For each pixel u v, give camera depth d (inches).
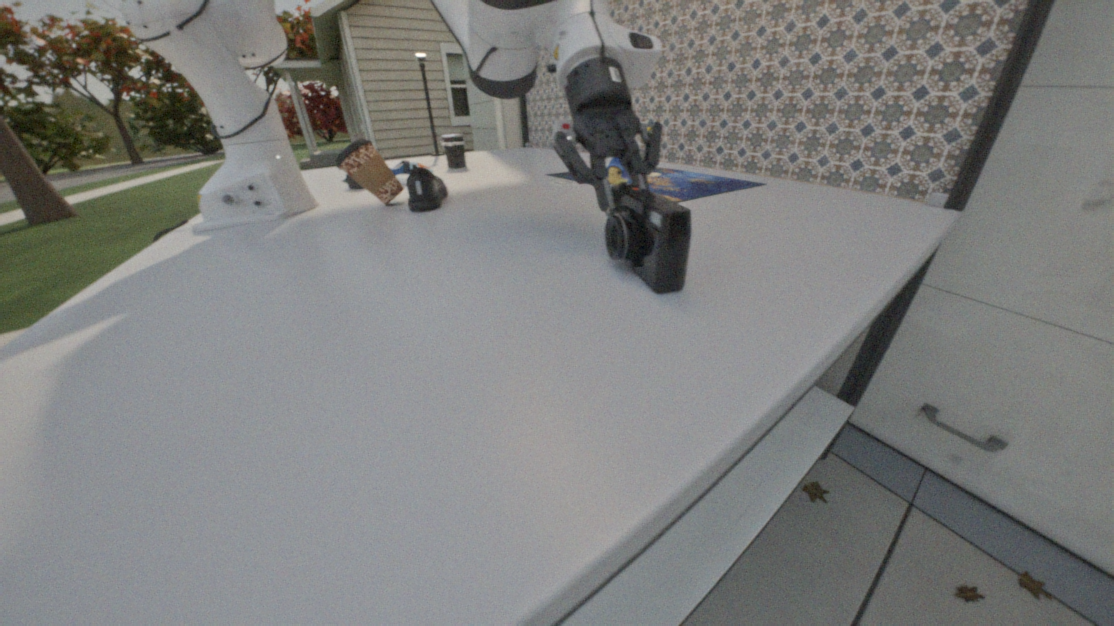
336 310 11.41
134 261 17.18
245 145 22.18
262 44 21.83
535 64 17.52
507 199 26.54
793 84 30.64
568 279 13.22
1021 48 18.17
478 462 6.20
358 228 20.63
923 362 32.75
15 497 5.13
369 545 4.86
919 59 22.89
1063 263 22.98
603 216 21.36
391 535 5.00
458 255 15.82
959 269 28.59
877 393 37.35
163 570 4.36
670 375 8.24
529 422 7.05
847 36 26.03
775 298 11.55
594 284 12.78
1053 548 26.61
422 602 4.23
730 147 38.04
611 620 18.61
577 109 14.73
